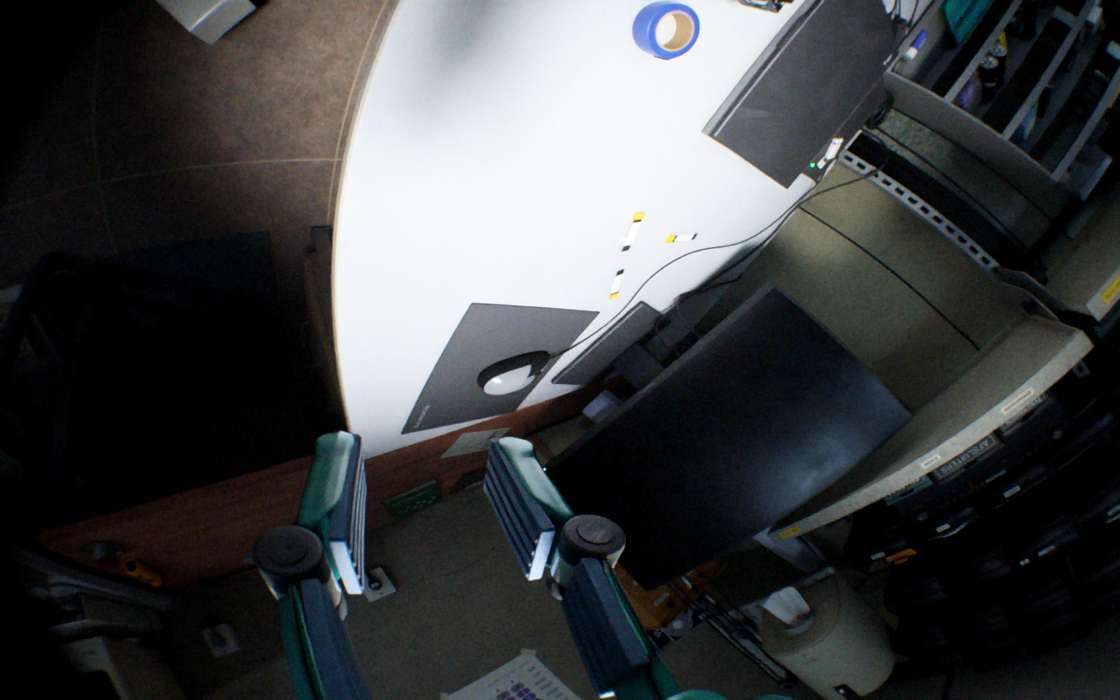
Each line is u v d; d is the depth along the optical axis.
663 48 0.214
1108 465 0.273
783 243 0.864
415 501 0.800
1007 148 0.318
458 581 0.823
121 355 0.427
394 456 0.576
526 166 0.277
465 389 0.515
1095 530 0.287
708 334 0.637
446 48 0.149
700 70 0.272
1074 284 0.296
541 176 0.297
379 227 0.236
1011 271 0.400
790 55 0.272
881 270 0.723
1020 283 0.403
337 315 0.272
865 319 0.777
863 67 0.325
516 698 0.603
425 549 0.851
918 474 0.420
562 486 0.708
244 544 0.424
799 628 0.616
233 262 0.600
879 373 0.779
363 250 0.242
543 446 0.915
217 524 0.333
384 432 0.466
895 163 0.588
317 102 0.476
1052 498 0.366
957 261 0.597
